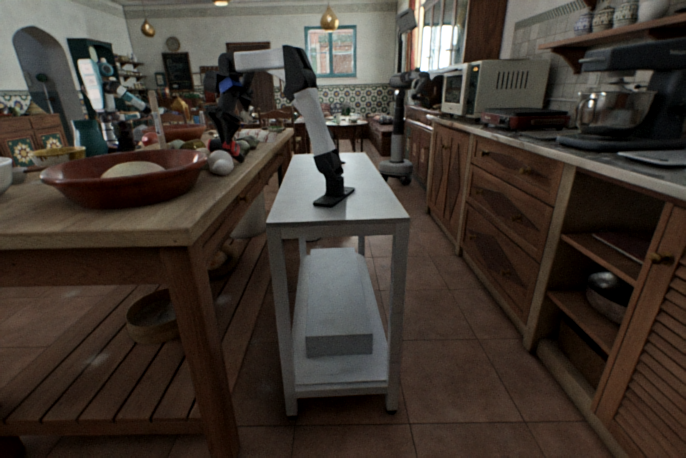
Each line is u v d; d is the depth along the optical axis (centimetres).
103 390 106.6
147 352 121.8
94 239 69.5
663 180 78.1
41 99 596.8
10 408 101.3
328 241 252.8
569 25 196.0
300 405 121.9
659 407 85.6
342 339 121.6
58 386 108.5
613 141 112.3
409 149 428.9
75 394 105.4
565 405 119.2
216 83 106.3
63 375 112.7
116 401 102.6
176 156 107.2
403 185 391.8
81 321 139.5
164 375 111.7
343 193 105.2
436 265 214.8
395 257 94.0
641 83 150.8
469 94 219.6
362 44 745.1
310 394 112.7
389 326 105.8
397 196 352.7
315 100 97.5
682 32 127.7
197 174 92.2
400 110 368.0
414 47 518.0
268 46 745.8
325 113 743.4
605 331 108.0
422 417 116.2
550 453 103.9
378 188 115.9
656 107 113.9
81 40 566.2
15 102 472.9
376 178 128.8
